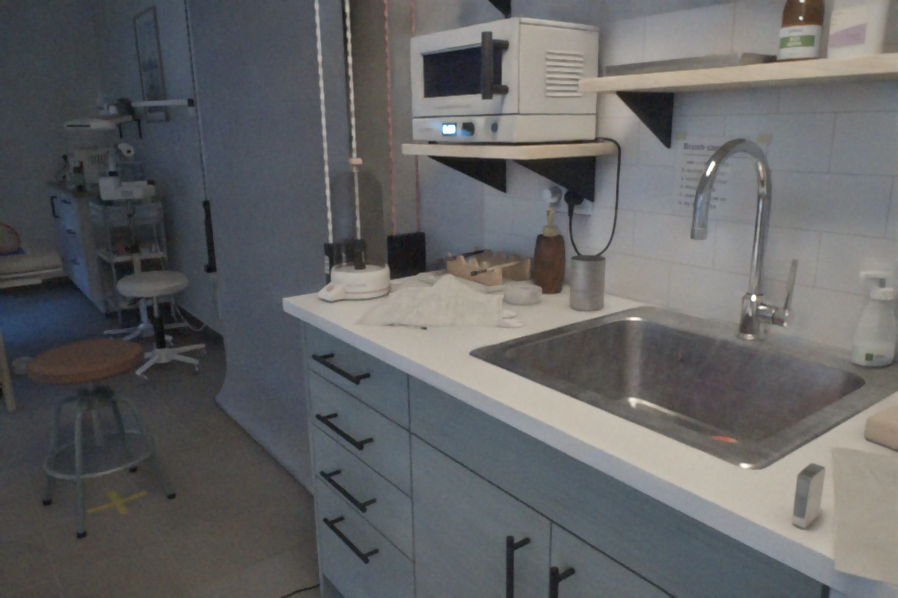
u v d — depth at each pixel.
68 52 5.524
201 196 3.989
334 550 1.672
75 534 2.205
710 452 0.804
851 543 0.629
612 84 1.222
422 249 2.071
